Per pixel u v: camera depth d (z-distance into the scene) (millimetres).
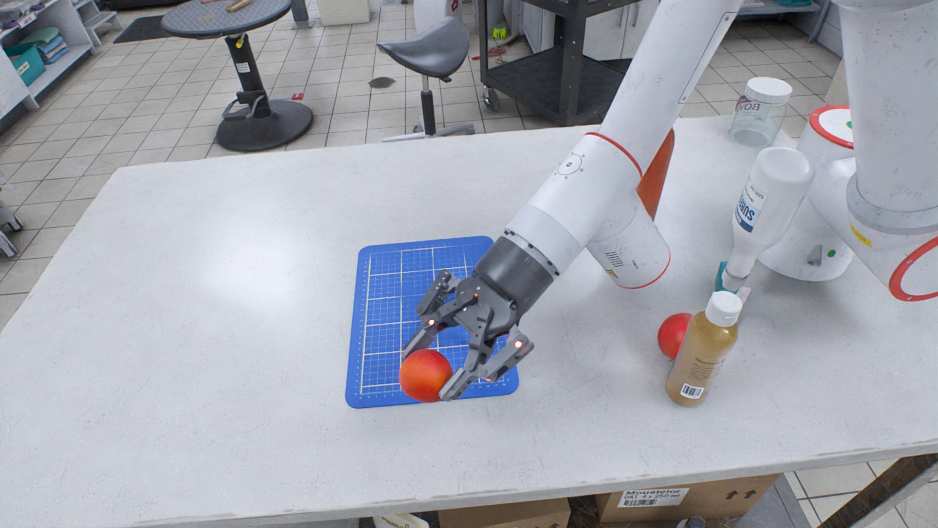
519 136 1077
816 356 656
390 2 4213
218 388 667
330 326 733
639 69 565
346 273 809
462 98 2928
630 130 596
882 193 520
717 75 2994
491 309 532
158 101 3118
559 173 538
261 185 995
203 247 871
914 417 588
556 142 1053
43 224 2278
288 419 630
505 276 518
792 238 734
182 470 588
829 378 632
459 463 580
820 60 3088
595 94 2475
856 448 566
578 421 610
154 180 1029
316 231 887
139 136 2813
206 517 549
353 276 803
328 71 3292
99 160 2653
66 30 3632
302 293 782
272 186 991
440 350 691
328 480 573
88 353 718
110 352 718
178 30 2202
